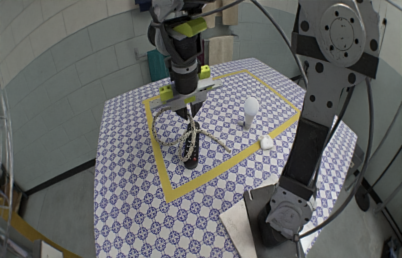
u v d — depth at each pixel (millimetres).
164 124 593
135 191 385
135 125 591
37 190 895
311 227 274
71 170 1168
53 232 690
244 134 547
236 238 291
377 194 735
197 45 283
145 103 707
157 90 795
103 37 871
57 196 971
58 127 910
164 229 317
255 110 488
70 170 1159
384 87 605
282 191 183
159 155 482
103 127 584
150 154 485
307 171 142
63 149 1023
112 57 994
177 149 502
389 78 524
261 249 258
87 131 1136
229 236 299
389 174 588
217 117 619
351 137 498
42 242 134
